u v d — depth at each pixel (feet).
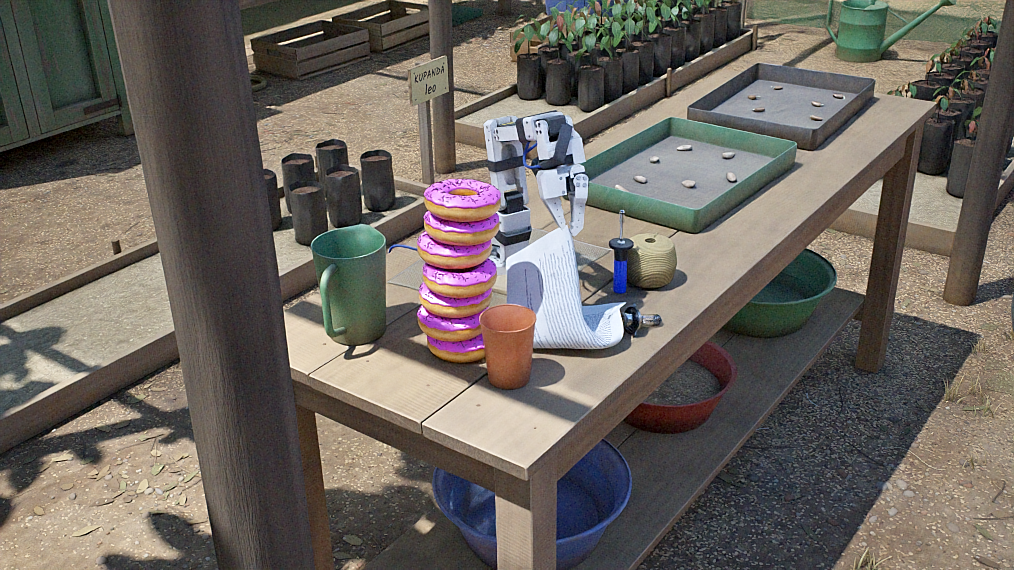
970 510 7.497
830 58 17.781
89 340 9.629
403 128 15.140
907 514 7.476
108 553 7.323
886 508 7.538
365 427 5.063
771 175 6.767
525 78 15.447
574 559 6.044
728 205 6.362
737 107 8.098
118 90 14.847
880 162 7.704
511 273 5.153
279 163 14.009
